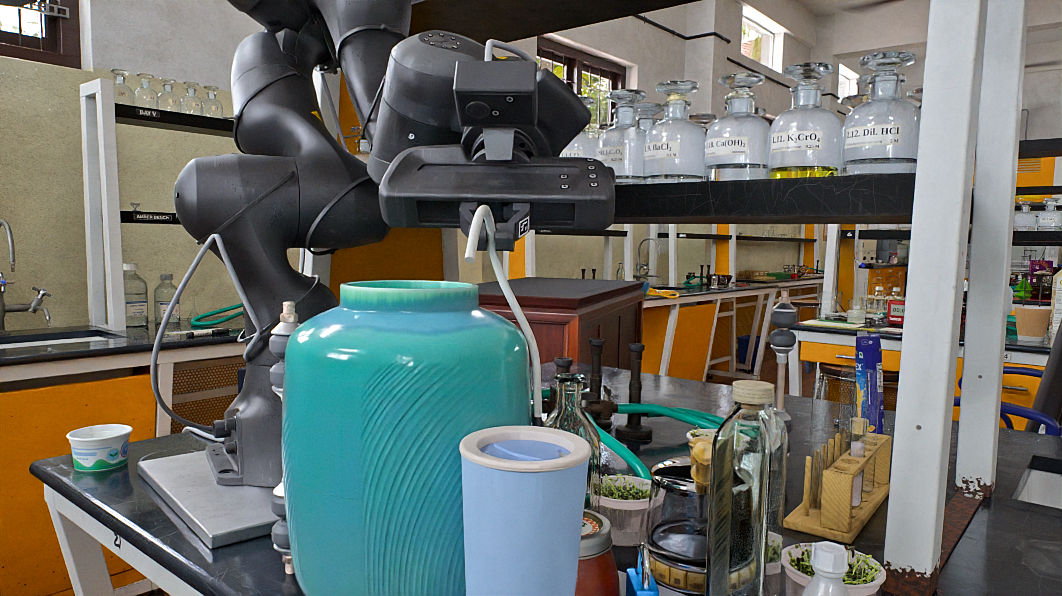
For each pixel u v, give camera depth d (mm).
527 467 445
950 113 615
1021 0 805
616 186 845
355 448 499
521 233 588
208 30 2865
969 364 884
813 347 2741
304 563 538
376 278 1346
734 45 6477
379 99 843
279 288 826
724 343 5786
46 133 2468
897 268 8810
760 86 6976
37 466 946
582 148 5092
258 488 830
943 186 617
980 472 892
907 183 647
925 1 7172
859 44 7590
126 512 790
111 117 2210
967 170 612
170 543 713
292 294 831
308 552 531
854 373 2596
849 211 685
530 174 620
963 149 608
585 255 4951
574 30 4673
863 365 1169
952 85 614
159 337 801
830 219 814
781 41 7332
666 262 5819
